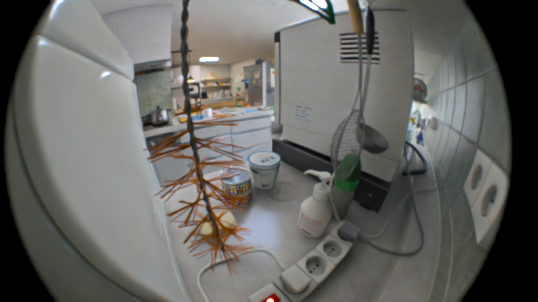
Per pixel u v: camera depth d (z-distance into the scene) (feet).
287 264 0.769
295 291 0.471
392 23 0.541
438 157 1.071
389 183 0.989
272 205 1.307
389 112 0.841
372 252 0.708
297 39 1.340
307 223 0.918
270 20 6.043
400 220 0.877
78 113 0.173
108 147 0.342
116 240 0.220
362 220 1.010
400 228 0.802
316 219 0.862
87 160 0.203
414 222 0.625
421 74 2.102
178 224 1.055
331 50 1.087
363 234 0.878
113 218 0.254
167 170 4.809
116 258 0.179
